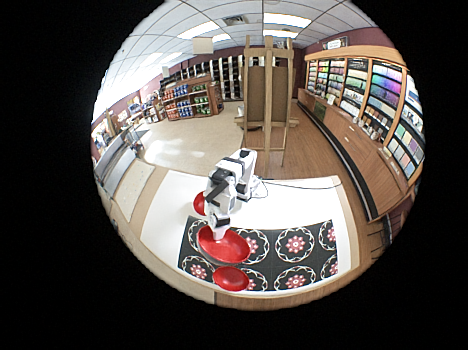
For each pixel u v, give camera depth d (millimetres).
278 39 2775
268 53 473
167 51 1701
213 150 1939
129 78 1306
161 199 328
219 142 2146
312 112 2853
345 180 1252
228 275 124
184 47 2103
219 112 3568
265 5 717
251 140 2187
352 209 833
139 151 1816
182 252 159
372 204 607
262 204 381
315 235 244
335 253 148
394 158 482
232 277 119
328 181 439
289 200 388
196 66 3969
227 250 140
